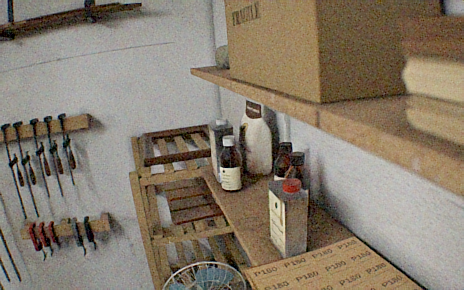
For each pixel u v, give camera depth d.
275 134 1.088
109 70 1.605
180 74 1.706
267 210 0.827
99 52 1.570
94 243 1.715
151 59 1.649
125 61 1.616
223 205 0.873
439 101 0.203
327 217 0.761
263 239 0.702
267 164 1.034
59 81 1.547
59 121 1.482
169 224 1.888
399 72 0.355
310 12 0.317
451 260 0.413
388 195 0.568
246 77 0.552
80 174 1.687
